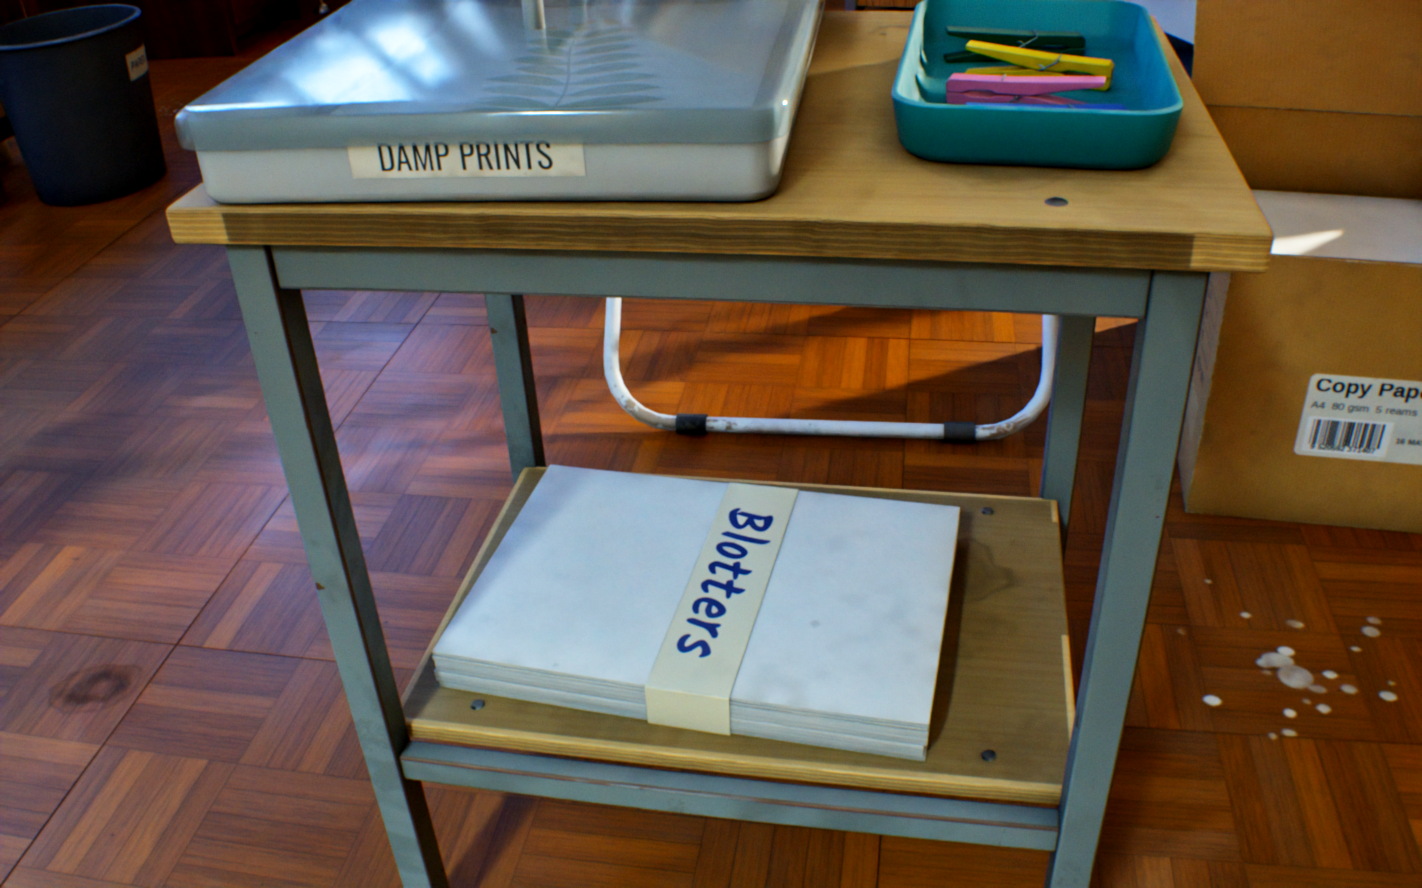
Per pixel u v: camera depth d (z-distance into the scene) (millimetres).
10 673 1060
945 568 779
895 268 498
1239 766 892
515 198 505
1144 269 477
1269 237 446
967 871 833
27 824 910
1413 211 1307
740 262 510
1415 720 915
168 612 1122
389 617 1101
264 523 1236
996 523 864
